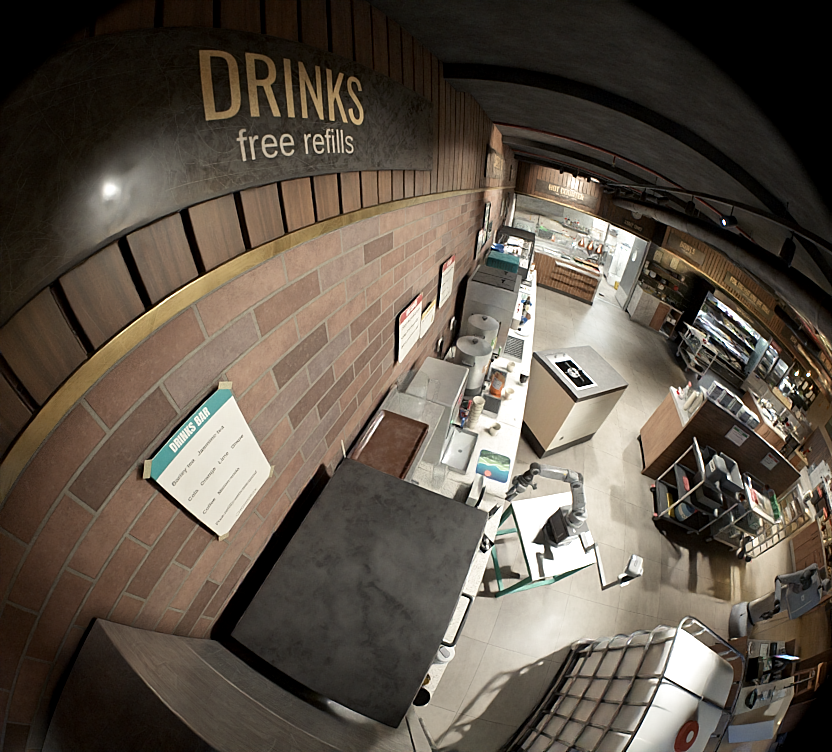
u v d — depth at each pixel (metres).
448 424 1.455
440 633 0.614
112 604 0.343
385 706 0.503
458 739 1.326
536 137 1.569
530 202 5.573
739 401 1.350
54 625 0.213
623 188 2.626
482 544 1.399
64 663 0.212
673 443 2.098
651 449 2.502
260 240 0.414
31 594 0.182
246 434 0.580
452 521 0.802
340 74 0.273
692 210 0.731
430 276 1.405
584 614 1.811
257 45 0.122
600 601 1.851
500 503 1.592
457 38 0.273
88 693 0.194
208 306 0.405
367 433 1.197
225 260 0.374
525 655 1.693
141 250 0.244
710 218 1.070
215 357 0.463
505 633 1.831
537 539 1.621
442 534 0.780
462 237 1.758
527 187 4.586
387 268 0.937
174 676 0.319
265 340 0.566
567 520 1.449
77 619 0.263
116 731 0.168
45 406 0.192
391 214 0.803
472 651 1.773
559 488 2.594
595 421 2.603
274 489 0.792
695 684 0.496
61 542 0.247
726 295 2.934
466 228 1.782
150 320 0.299
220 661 0.524
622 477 2.603
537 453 2.845
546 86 0.414
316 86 0.264
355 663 0.574
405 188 0.767
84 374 0.234
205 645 0.560
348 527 0.803
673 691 0.541
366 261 0.797
